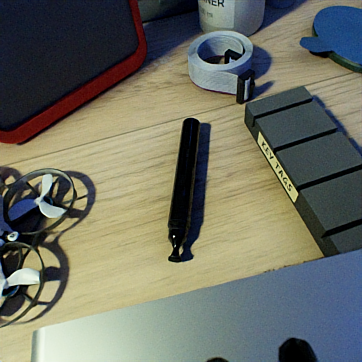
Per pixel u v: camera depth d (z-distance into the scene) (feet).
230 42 0.859
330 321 0.247
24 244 0.616
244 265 0.593
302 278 0.267
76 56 0.784
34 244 0.619
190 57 0.819
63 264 0.632
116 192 0.712
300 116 0.692
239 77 0.757
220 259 0.604
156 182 0.716
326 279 0.265
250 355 0.241
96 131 0.823
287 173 0.625
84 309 0.580
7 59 0.678
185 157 0.697
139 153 0.767
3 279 0.584
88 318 0.268
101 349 0.254
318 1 1.040
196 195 0.686
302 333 0.245
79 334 0.261
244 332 0.249
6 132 0.769
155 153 0.762
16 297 0.605
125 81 0.920
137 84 0.908
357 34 0.879
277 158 0.650
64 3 0.687
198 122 0.749
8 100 0.735
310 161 0.626
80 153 0.787
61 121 0.857
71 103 0.846
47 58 0.737
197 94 0.859
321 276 0.266
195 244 0.626
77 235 0.664
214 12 0.909
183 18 1.068
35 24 0.673
